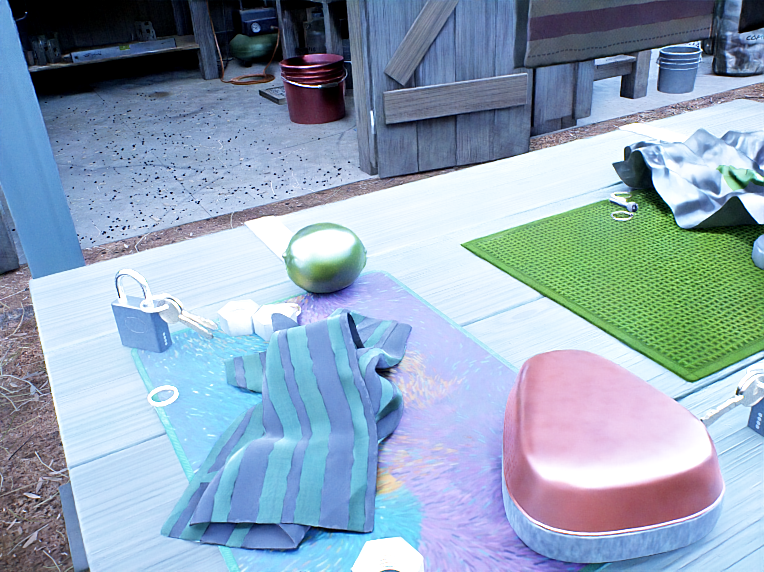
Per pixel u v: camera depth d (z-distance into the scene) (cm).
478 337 54.0
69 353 55.8
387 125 246.7
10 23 82.3
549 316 56.0
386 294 60.5
